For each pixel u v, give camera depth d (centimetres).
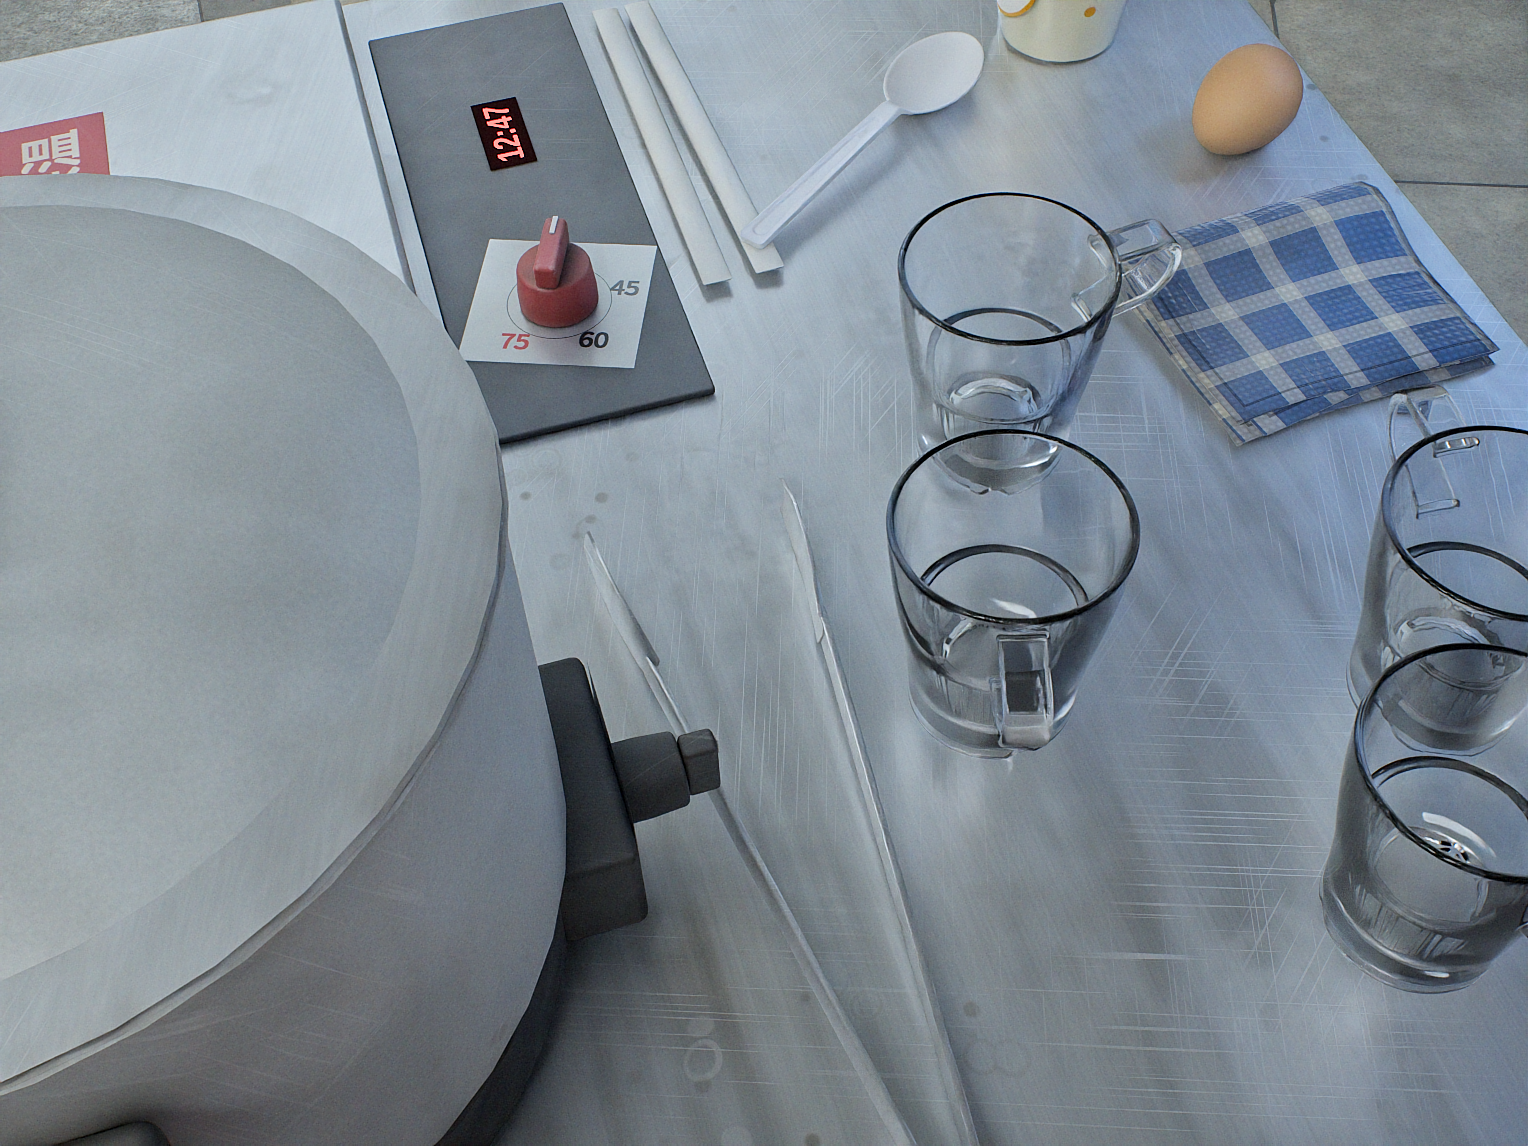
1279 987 55.8
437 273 76.7
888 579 66.3
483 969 45.0
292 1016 37.6
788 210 77.8
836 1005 53.8
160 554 37.7
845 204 79.4
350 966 38.4
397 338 44.1
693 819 60.2
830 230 78.3
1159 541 67.0
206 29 85.7
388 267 74.9
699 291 76.2
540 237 78.0
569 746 55.3
